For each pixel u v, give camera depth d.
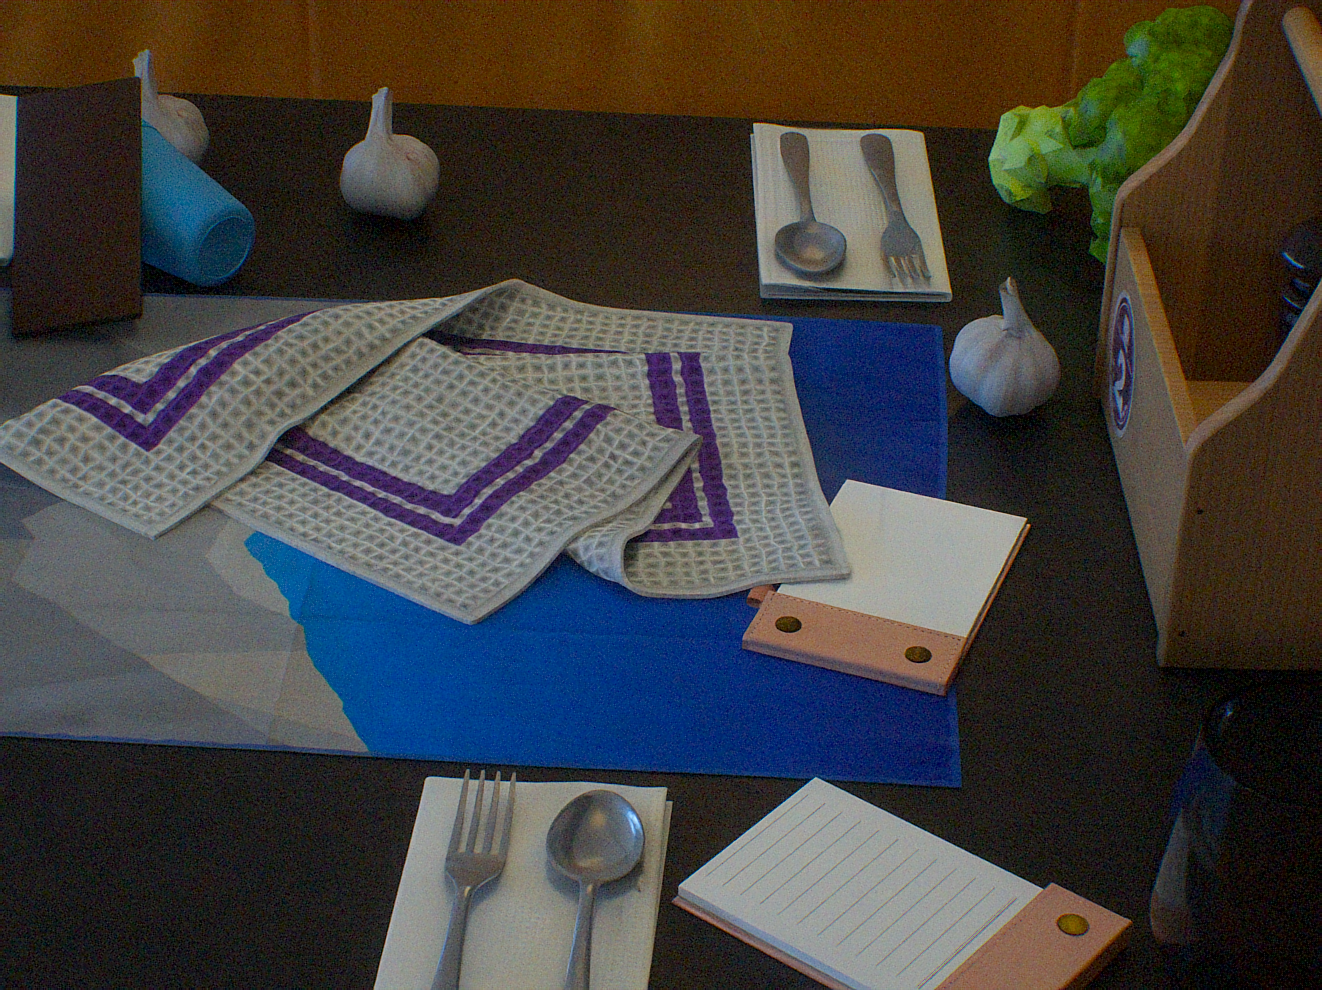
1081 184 1.694
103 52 2.394
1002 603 1.387
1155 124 1.581
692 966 1.168
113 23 2.379
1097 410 1.538
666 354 1.541
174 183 1.613
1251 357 1.531
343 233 1.685
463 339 1.578
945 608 1.369
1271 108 1.456
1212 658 1.342
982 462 1.492
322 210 1.709
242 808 1.245
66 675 1.320
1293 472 1.288
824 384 1.553
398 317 1.533
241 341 1.500
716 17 2.347
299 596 1.377
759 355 1.545
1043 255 1.682
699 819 1.246
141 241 1.588
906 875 1.205
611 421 1.481
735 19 2.346
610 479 1.453
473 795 1.249
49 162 1.622
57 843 1.223
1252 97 1.453
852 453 1.495
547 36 2.363
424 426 1.479
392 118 1.814
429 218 1.703
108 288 1.573
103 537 1.415
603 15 2.352
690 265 1.662
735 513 1.439
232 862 1.215
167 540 1.414
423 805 1.245
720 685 1.325
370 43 2.375
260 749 1.278
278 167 1.754
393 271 1.648
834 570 1.386
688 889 1.194
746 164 1.772
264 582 1.386
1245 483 1.292
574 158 1.773
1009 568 1.412
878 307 1.626
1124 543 1.433
